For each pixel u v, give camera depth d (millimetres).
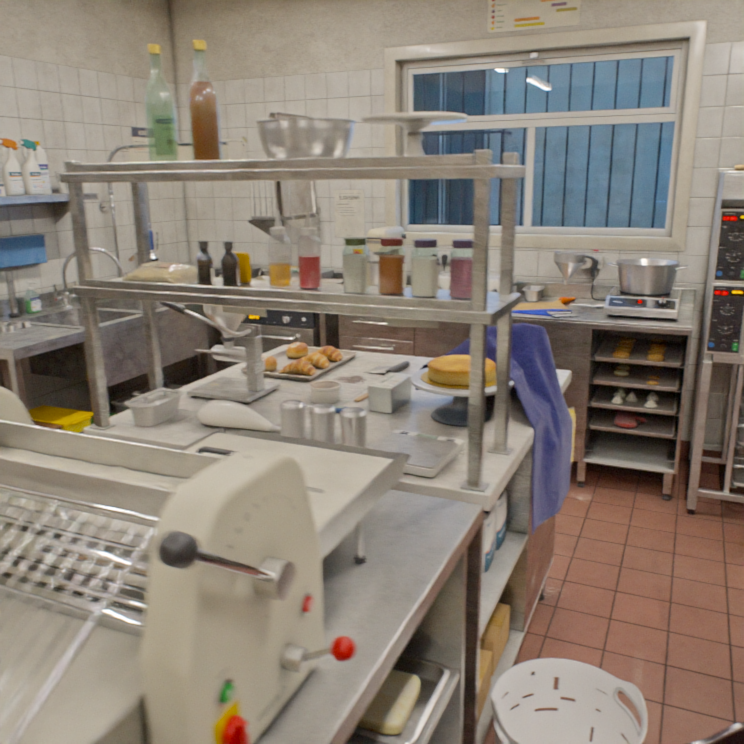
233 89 4732
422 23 4150
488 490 1640
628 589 2862
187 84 4861
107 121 4367
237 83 4710
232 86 4730
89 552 961
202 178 1731
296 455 1498
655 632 2592
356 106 4426
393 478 1458
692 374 4024
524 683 1999
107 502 877
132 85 4529
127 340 3715
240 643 842
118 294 1925
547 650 2502
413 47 4193
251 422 2025
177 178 1760
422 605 1228
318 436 1924
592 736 2118
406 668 1641
